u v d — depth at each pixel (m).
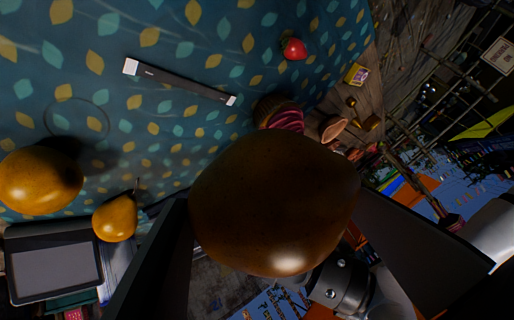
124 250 0.279
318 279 0.187
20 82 0.058
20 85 0.059
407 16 1.151
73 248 0.159
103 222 0.164
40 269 0.121
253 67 0.154
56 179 0.082
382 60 1.648
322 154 0.050
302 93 0.226
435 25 1.469
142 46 0.092
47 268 0.127
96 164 0.143
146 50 0.095
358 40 0.181
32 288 0.106
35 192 0.071
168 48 0.103
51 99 0.078
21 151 0.069
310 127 0.330
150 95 0.125
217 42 0.117
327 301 0.176
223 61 0.134
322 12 0.129
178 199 0.061
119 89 0.106
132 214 0.192
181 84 0.126
